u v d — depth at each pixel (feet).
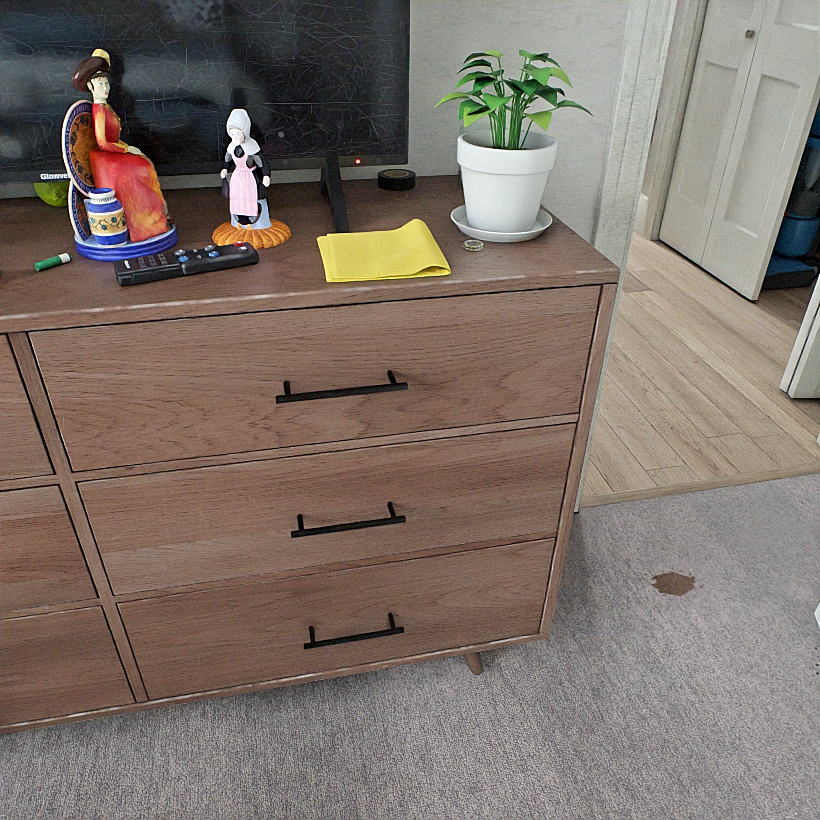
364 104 3.096
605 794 3.790
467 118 2.668
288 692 4.302
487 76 2.739
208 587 3.268
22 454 2.667
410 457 3.090
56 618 3.168
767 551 5.365
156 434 2.747
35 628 3.175
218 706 4.214
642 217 11.318
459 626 3.830
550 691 4.327
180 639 3.417
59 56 2.745
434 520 3.337
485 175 2.870
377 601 3.571
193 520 3.024
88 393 2.587
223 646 3.511
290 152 3.141
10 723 3.504
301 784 3.822
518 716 4.182
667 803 3.749
